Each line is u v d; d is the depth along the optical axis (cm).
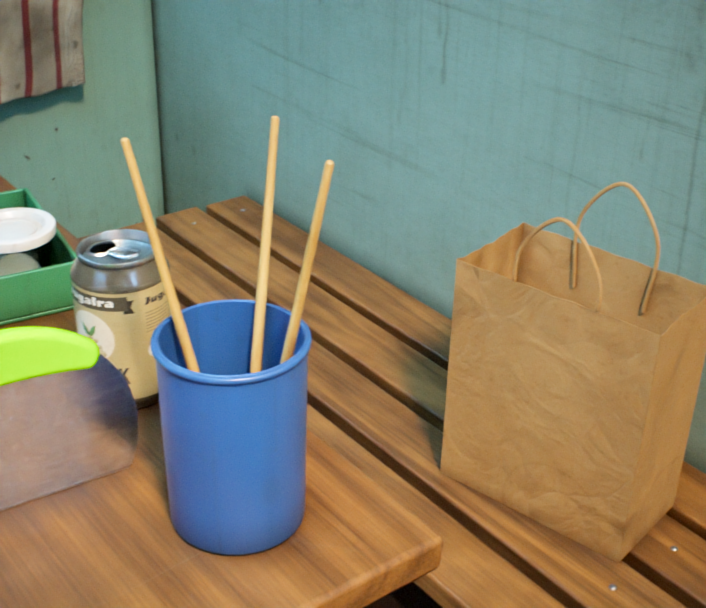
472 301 107.3
